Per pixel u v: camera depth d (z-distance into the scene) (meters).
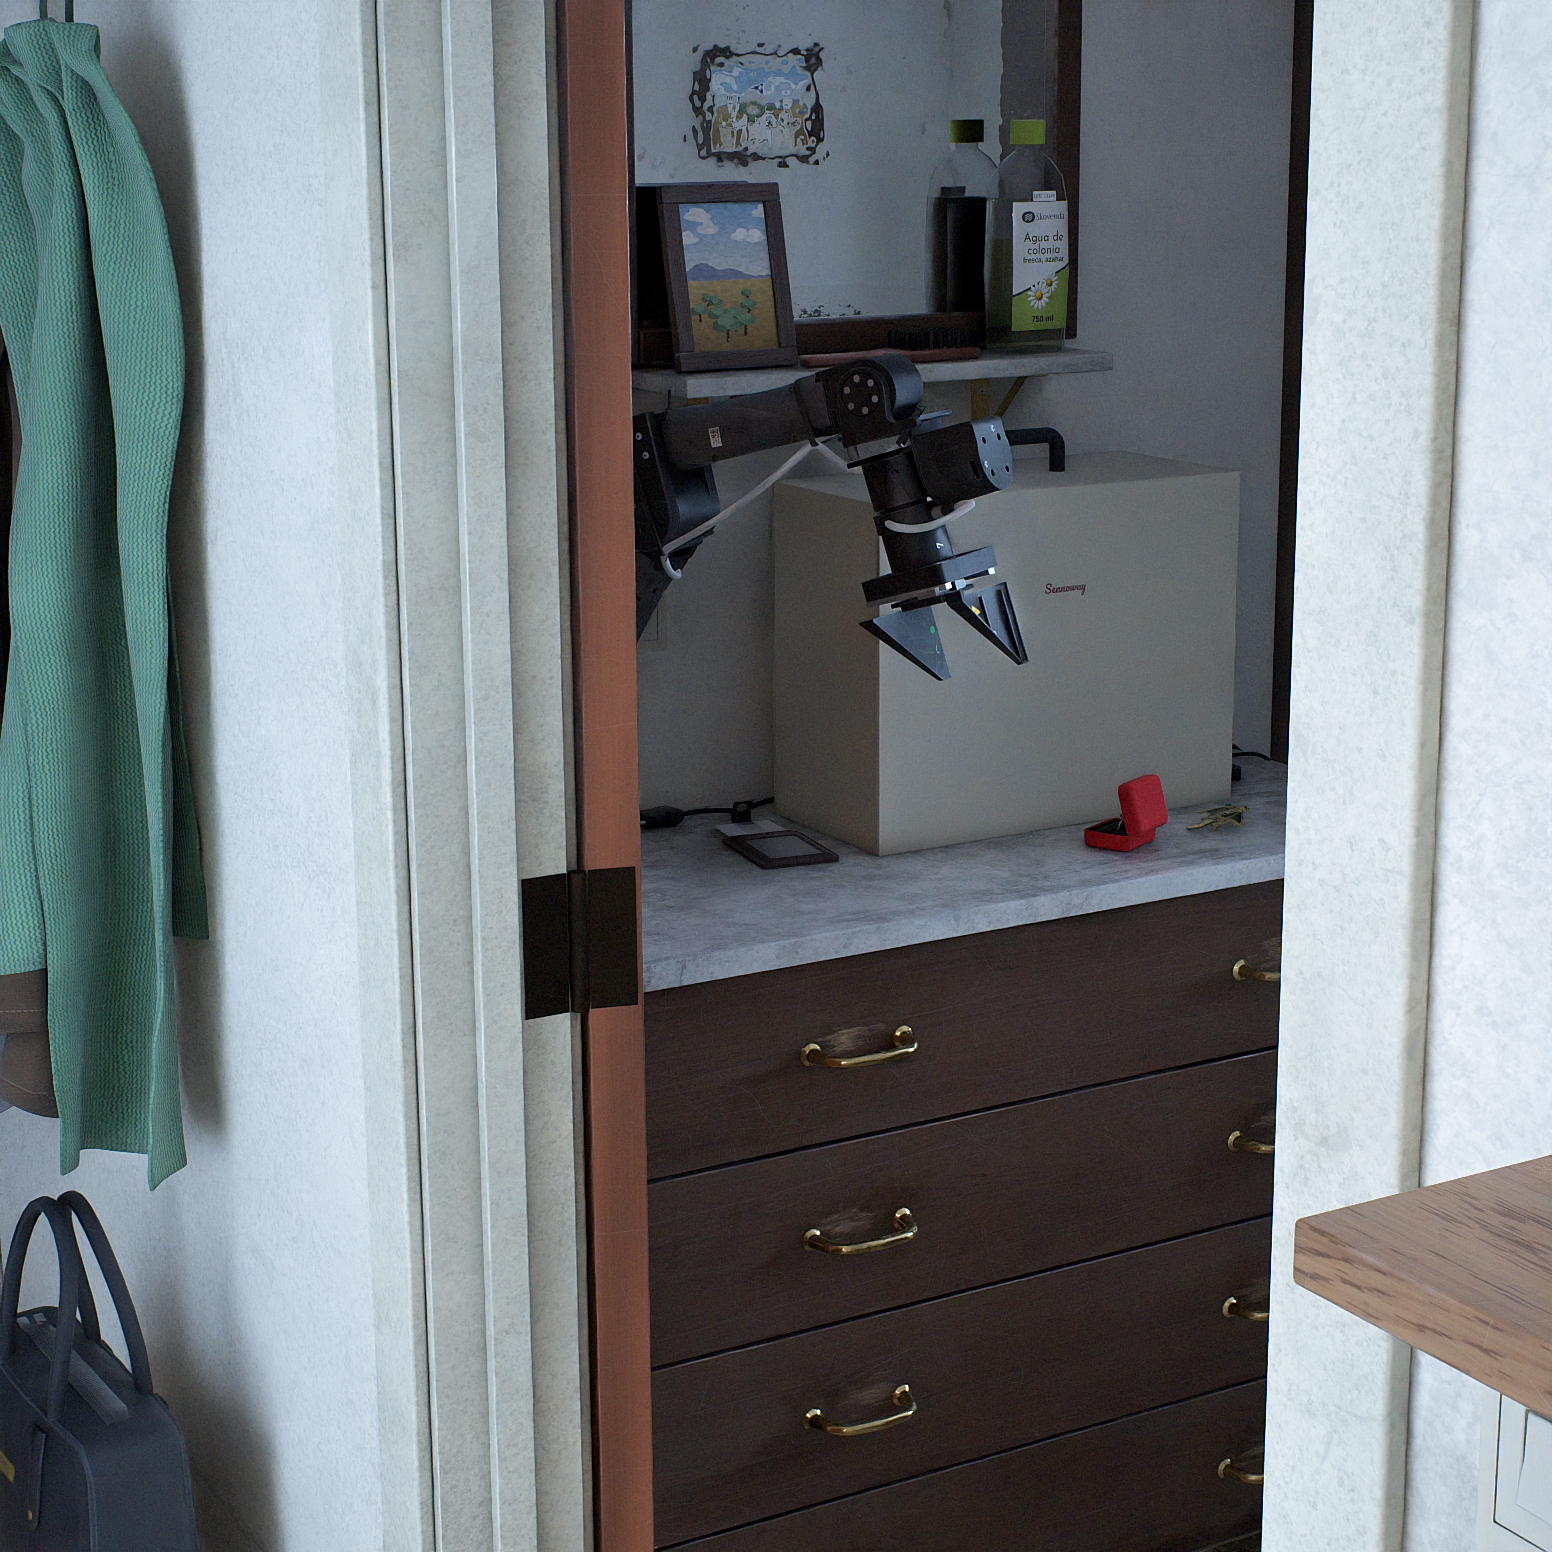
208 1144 2.152
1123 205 3.100
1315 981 0.983
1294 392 3.238
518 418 1.698
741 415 2.533
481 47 1.630
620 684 1.760
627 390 1.721
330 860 1.848
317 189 1.726
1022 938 2.640
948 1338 2.689
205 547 1.989
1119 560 2.839
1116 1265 2.776
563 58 1.677
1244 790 3.013
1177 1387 2.848
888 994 2.576
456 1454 1.818
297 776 1.883
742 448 2.545
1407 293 0.903
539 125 1.668
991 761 2.808
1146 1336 2.813
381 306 1.650
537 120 1.667
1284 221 3.214
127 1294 2.051
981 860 2.748
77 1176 2.496
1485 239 0.887
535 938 1.772
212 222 1.895
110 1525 1.992
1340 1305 0.709
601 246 1.697
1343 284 0.928
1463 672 0.919
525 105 1.662
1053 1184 2.716
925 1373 2.683
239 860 2.008
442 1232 1.781
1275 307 3.232
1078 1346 2.772
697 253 2.791
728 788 2.995
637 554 2.613
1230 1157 2.823
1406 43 0.889
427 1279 1.789
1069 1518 2.810
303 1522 2.065
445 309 1.662
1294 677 0.973
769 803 2.972
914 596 2.479
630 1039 1.813
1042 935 2.651
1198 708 2.928
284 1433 2.078
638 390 2.852
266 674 1.911
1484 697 0.912
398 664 1.700
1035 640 2.806
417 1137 1.768
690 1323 2.539
